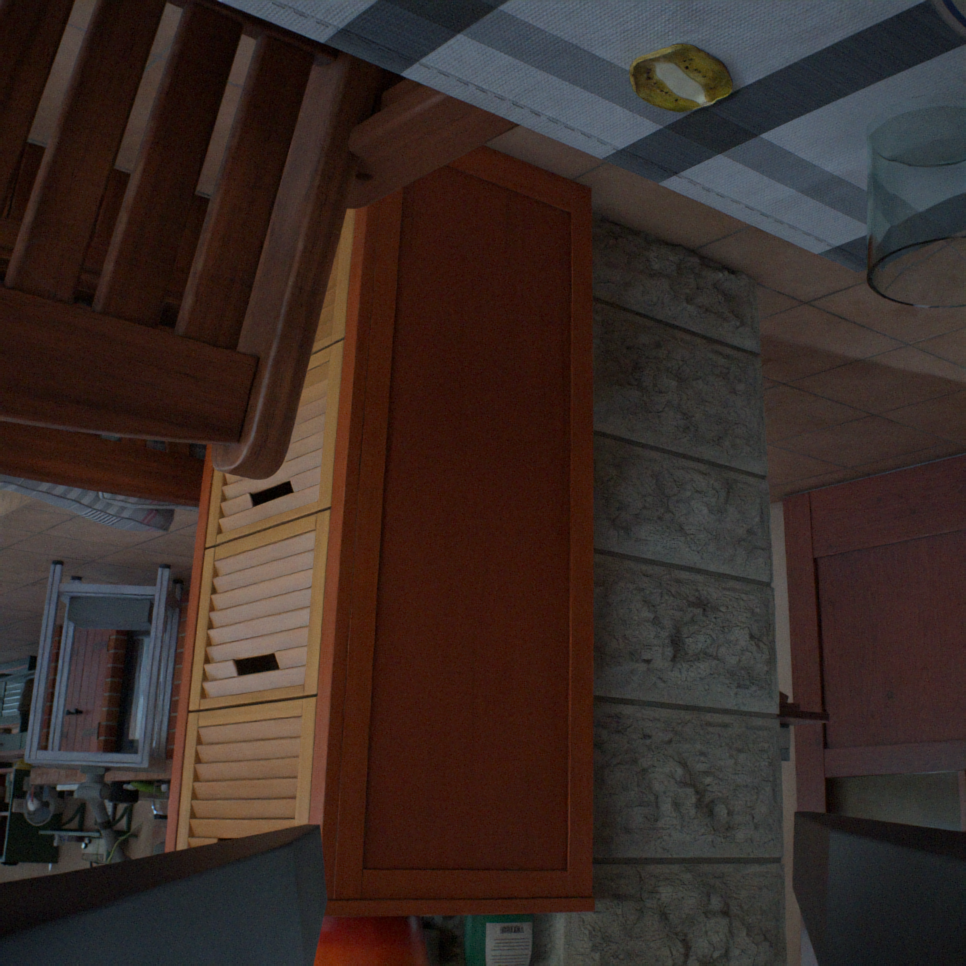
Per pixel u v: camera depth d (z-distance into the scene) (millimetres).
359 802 1482
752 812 1956
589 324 1954
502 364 1827
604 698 1858
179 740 1756
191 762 1716
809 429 3195
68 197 784
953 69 567
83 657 5973
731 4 528
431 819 1540
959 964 88
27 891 83
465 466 1732
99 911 77
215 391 838
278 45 881
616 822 1782
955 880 88
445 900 1505
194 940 91
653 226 2176
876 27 539
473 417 1766
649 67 573
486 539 1718
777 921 1936
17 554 4739
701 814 1885
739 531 2128
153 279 819
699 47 558
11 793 7050
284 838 115
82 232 789
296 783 1514
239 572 1753
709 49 560
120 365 797
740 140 634
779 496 3792
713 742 1952
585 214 2023
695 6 530
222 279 850
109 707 5594
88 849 6488
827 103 599
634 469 2005
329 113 891
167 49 1692
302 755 1514
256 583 1709
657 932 1766
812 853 119
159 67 1734
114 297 802
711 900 1849
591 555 1818
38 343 764
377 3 532
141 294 814
